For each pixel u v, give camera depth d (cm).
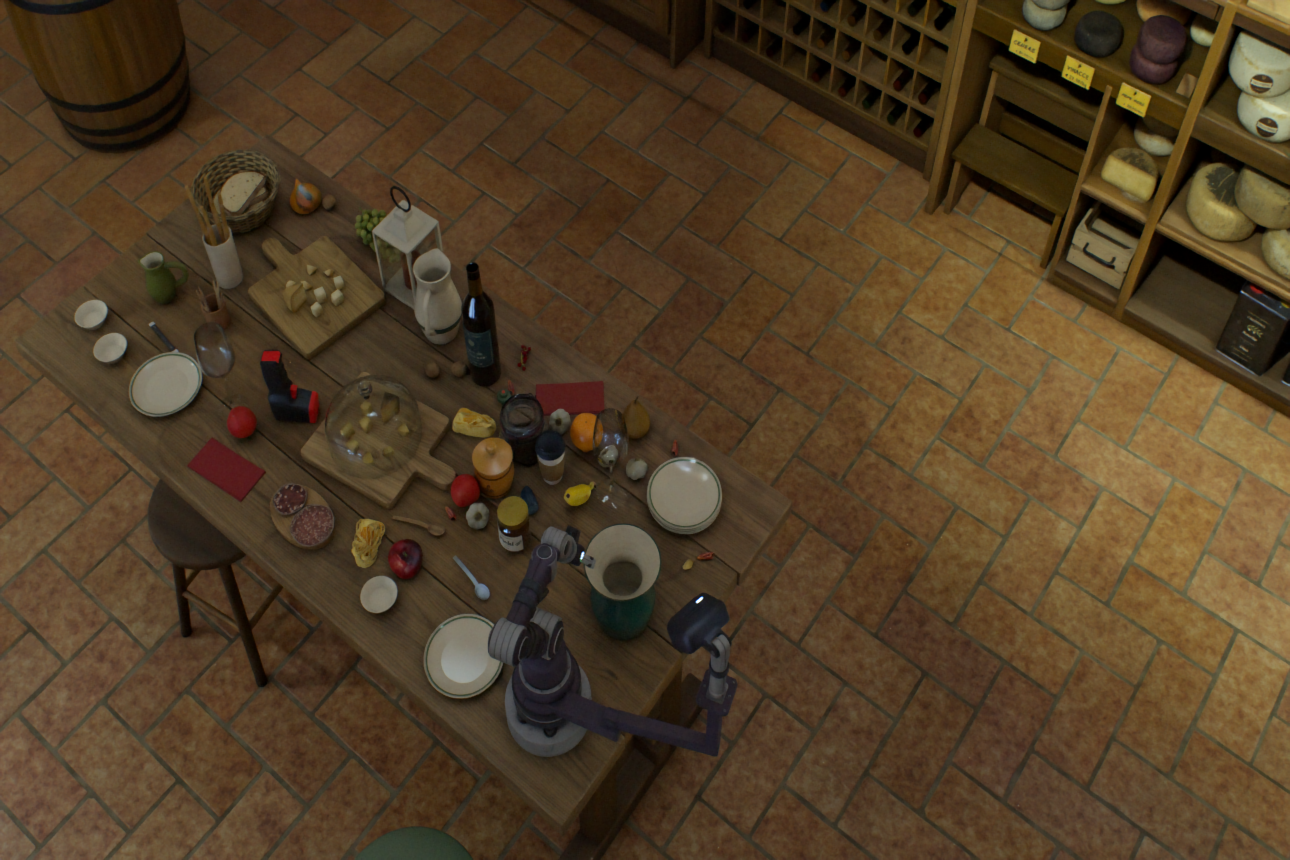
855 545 363.3
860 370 397.9
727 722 333.9
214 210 302.3
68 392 296.9
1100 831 318.4
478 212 435.7
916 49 424.5
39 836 318.1
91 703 337.4
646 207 437.0
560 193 440.9
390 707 336.4
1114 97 365.9
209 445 286.2
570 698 238.8
